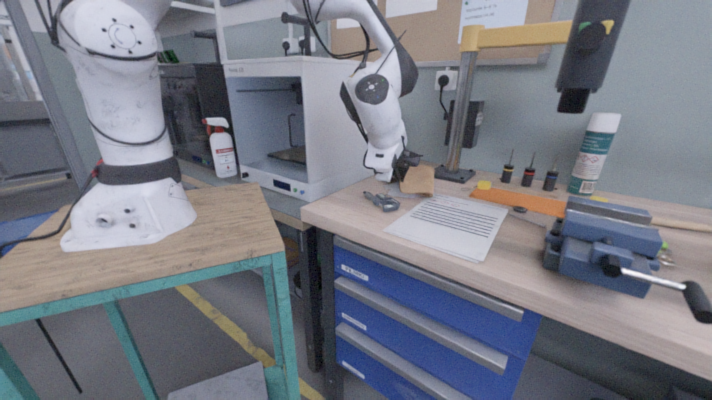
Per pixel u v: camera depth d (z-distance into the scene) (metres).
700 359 0.373
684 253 0.578
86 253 0.497
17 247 0.514
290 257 1.626
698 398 0.817
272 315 1.031
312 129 0.922
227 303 1.665
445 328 0.644
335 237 0.732
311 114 0.902
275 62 0.894
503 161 1.060
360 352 0.888
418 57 1.111
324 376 1.257
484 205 0.788
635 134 0.827
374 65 0.624
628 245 0.442
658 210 0.771
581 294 0.466
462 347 0.601
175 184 0.569
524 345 0.551
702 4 0.687
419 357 0.737
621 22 0.412
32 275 0.441
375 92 0.546
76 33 0.373
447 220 0.702
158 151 0.526
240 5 1.616
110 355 1.348
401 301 0.716
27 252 0.499
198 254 0.496
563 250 0.473
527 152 1.005
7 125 2.901
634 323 0.411
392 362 0.764
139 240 0.522
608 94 0.834
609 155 0.876
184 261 0.476
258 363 1.038
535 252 0.579
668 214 0.748
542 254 0.572
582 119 0.887
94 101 0.448
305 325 1.171
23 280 0.430
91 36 0.375
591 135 0.806
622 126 0.838
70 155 2.265
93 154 2.364
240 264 0.511
